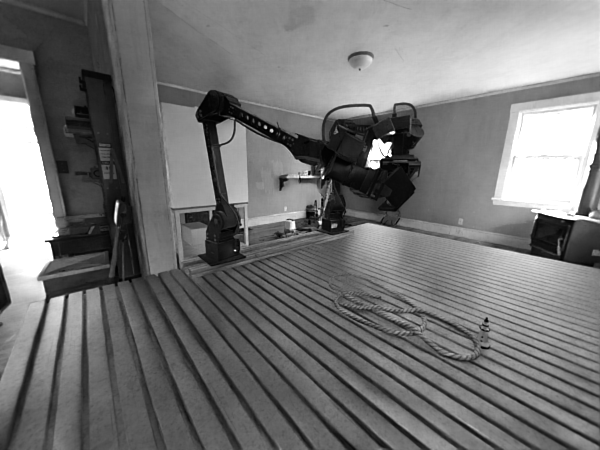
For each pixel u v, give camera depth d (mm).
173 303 669
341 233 1337
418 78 3399
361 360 478
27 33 1965
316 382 434
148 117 1178
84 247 1690
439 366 466
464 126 4267
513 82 3498
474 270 924
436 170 4708
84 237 1665
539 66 2961
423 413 375
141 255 1329
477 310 664
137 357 493
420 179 4958
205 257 918
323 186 6431
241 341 526
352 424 357
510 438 342
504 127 3867
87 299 683
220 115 769
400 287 786
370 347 525
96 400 388
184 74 3377
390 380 433
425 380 440
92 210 2431
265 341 527
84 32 2174
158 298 694
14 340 1687
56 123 2161
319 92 4077
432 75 3286
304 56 2788
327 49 2619
